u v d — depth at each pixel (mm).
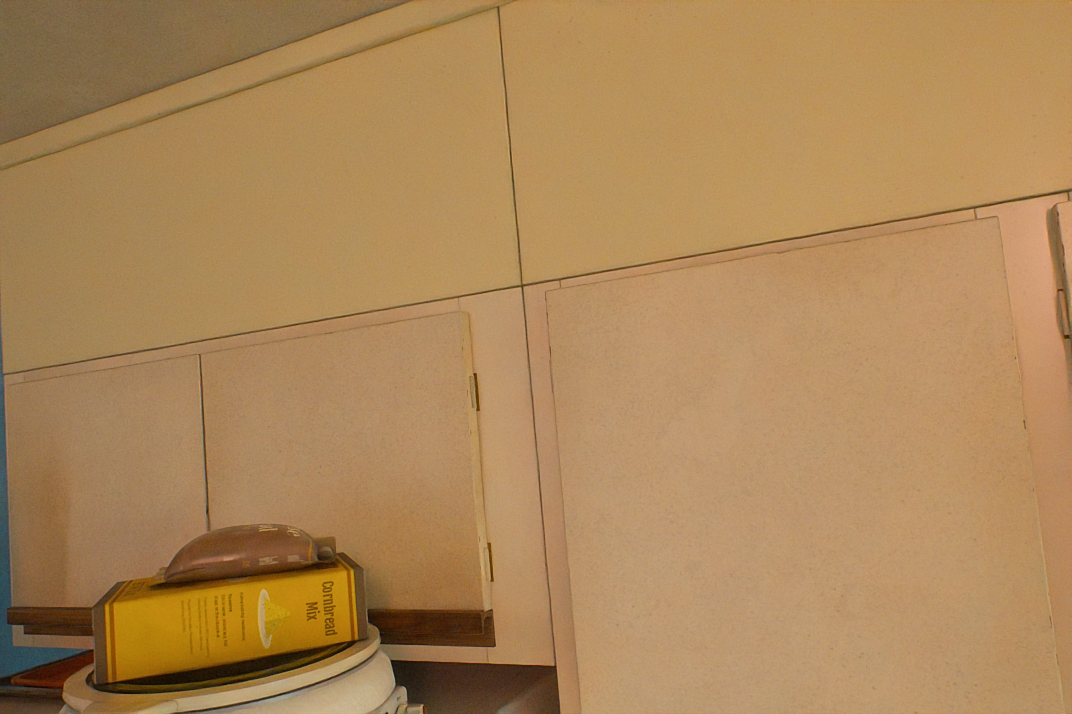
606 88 795
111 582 1018
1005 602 621
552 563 798
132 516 1008
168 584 695
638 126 780
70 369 1094
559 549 796
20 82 985
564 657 789
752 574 700
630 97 785
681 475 729
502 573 820
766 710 690
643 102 779
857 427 670
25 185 1146
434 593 829
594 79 801
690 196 756
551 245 812
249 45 947
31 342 1126
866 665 659
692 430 727
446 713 816
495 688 885
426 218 872
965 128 666
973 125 664
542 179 819
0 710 966
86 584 1036
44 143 1115
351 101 920
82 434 1051
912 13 686
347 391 884
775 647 689
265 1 859
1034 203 646
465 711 819
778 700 687
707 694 711
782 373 697
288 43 950
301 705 599
